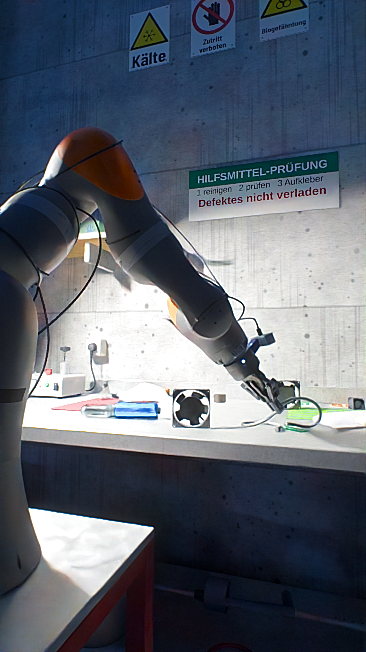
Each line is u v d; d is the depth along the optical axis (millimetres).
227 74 1698
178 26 1786
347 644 1152
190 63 1755
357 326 1469
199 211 1683
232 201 1642
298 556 1475
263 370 1563
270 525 1513
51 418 1073
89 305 1824
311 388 1470
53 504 1808
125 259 834
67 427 949
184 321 843
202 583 1449
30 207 668
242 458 808
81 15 1955
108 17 1905
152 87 1805
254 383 908
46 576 553
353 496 1433
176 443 853
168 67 1787
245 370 889
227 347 866
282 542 1496
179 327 871
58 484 1808
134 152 1809
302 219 1558
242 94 1671
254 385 908
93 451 1765
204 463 1608
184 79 1758
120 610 1153
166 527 1638
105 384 1573
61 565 582
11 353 536
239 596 1374
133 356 1739
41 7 2036
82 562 591
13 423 566
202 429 941
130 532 690
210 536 1580
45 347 1882
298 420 1080
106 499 1729
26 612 477
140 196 812
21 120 2023
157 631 1198
